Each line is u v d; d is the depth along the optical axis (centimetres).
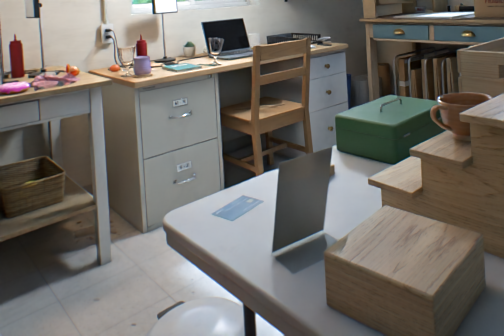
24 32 246.5
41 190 197.0
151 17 295.9
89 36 269.4
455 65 319.7
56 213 192.2
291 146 287.9
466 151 70.1
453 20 304.4
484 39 293.4
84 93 196.4
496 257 66.2
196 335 102.1
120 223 236.2
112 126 246.0
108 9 277.3
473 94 80.1
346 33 426.1
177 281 185.2
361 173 98.9
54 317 167.9
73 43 263.3
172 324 106.3
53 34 256.2
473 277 56.7
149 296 176.8
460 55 120.2
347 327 54.1
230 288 67.7
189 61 281.7
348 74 388.0
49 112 187.0
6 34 240.8
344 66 330.0
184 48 301.9
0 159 237.7
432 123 113.8
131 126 227.5
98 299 176.7
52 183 199.9
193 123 244.5
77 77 210.9
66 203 201.4
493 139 65.8
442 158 68.5
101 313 168.7
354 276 54.8
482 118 63.6
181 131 239.6
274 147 283.5
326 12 408.3
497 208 65.9
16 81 193.9
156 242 215.8
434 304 48.5
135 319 164.5
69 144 260.6
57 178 201.3
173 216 84.0
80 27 266.1
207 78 251.6
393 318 51.6
